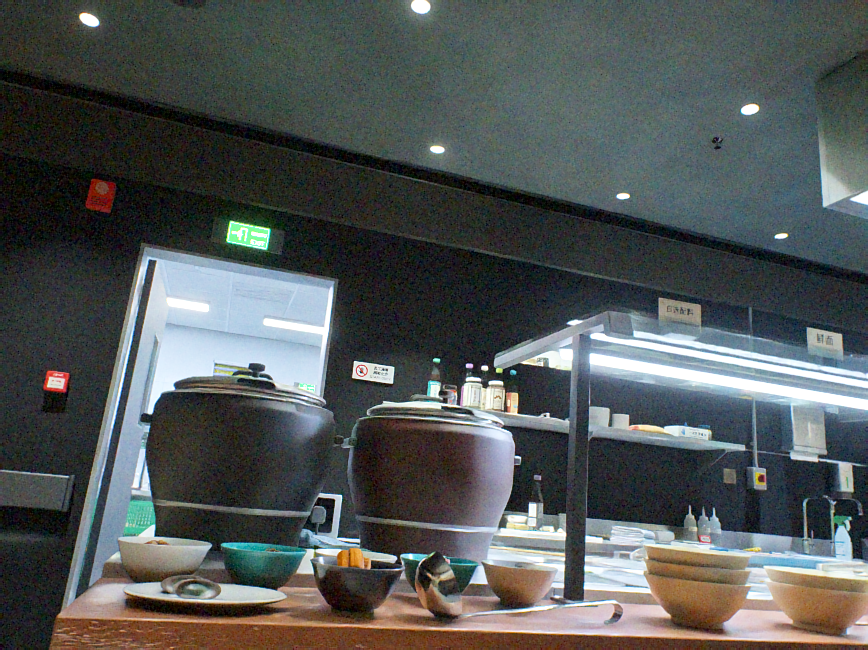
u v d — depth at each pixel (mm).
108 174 3302
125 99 3423
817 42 2591
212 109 3449
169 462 1027
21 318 3049
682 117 3149
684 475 3984
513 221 3946
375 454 1150
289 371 8887
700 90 2942
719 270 4363
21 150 3167
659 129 3262
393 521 1124
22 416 2964
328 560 828
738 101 2993
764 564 3369
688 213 4115
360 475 1167
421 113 3313
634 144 3413
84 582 3038
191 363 8517
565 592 1048
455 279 3791
